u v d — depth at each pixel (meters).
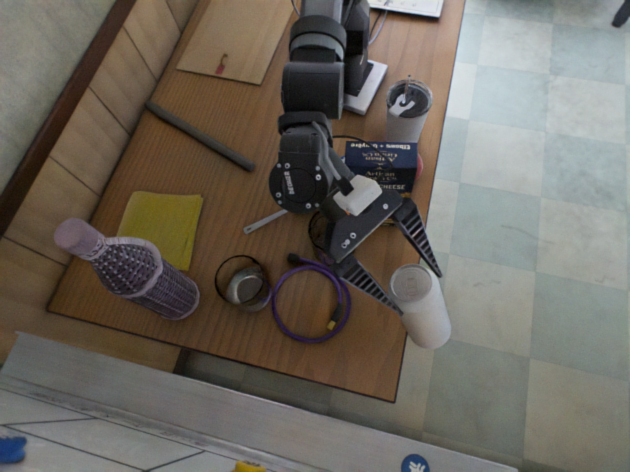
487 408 1.294
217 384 1.373
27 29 0.615
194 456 0.365
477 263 1.469
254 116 0.881
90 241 0.455
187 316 0.728
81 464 0.263
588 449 1.235
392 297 0.522
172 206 0.803
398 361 0.677
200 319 0.725
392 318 0.704
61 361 0.494
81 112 0.744
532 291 1.420
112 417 0.442
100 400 0.474
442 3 0.968
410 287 0.511
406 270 0.527
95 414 0.434
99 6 0.738
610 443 1.237
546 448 1.243
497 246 1.488
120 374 0.484
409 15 0.961
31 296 0.719
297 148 0.371
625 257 1.443
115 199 0.827
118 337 0.998
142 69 0.883
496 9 1.914
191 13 1.018
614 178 1.558
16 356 0.500
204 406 0.465
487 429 1.272
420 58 0.911
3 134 0.612
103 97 0.789
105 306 0.745
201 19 0.993
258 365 0.689
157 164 0.852
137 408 0.469
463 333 1.383
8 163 0.630
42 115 0.670
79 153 0.759
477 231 1.514
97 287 0.759
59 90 0.692
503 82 1.756
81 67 0.718
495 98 1.728
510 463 1.234
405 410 1.307
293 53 0.407
